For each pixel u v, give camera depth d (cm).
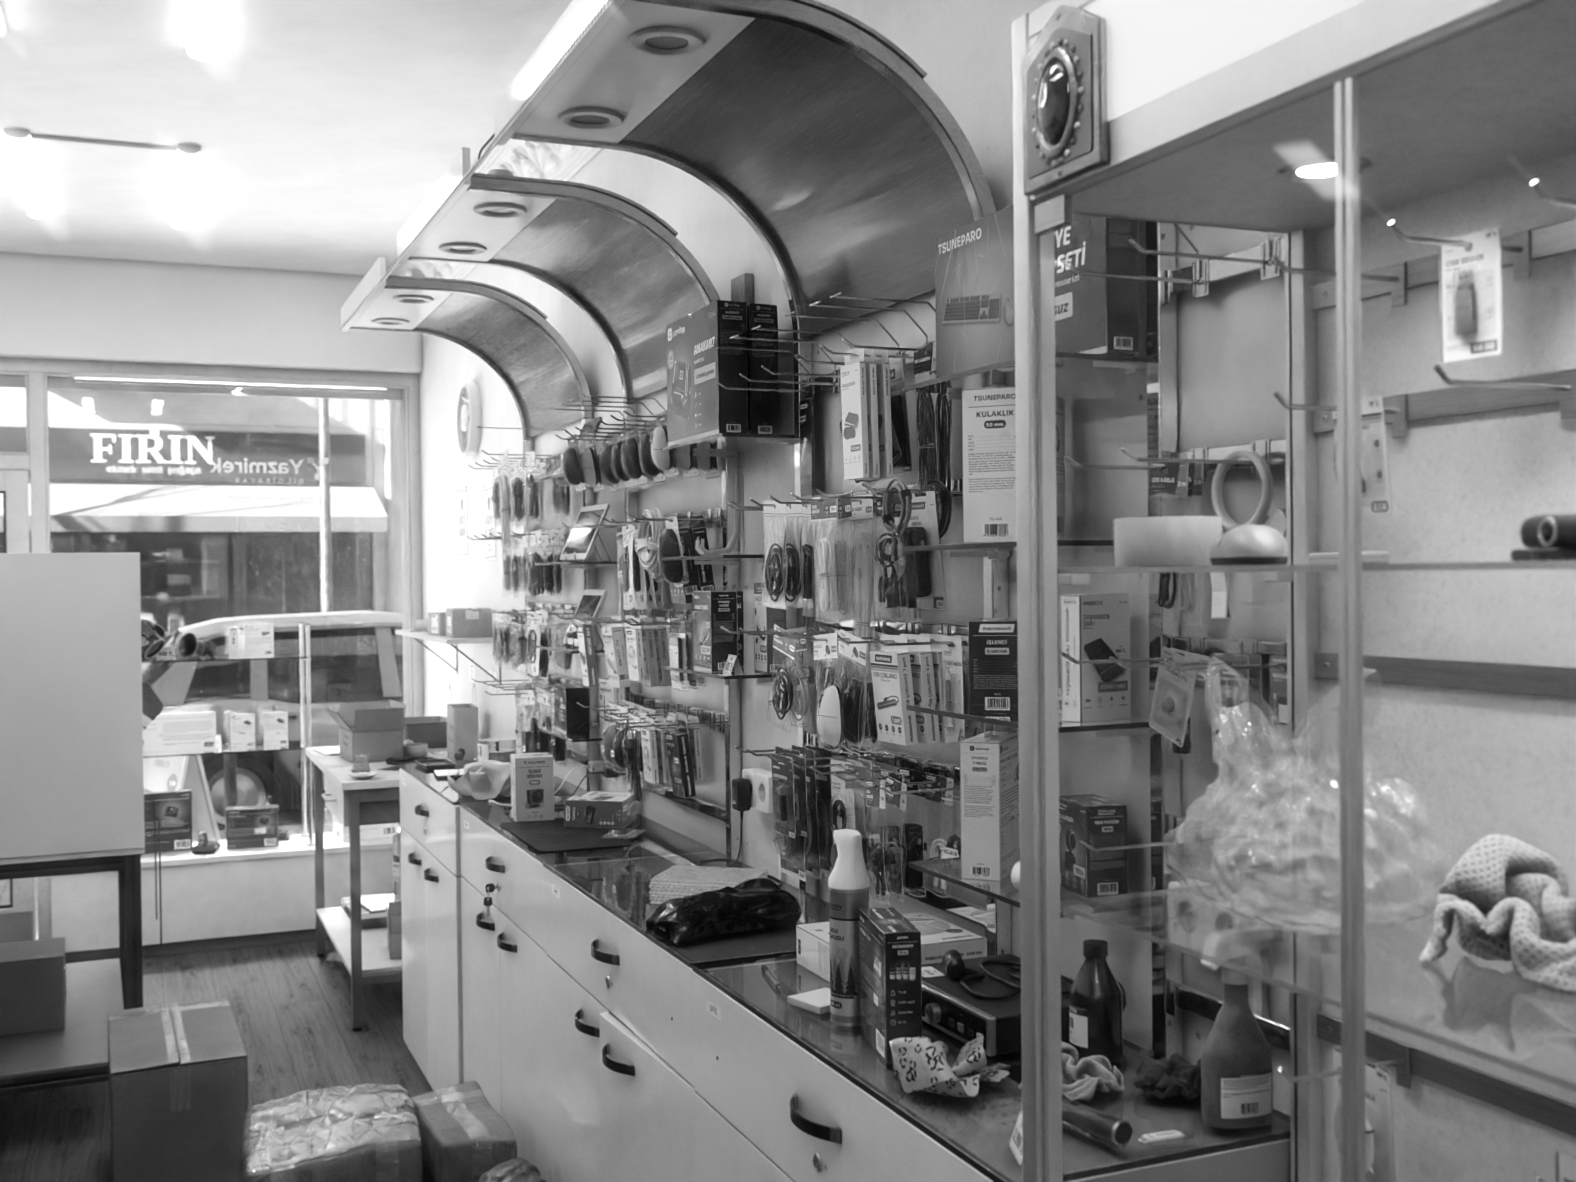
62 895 648.5
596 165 458.4
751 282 343.6
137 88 446.9
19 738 434.2
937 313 242.0
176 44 410.6
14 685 433.6
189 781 811.1
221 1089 387.7
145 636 671.8
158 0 379.3
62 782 438.8
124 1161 378.5
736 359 309.8
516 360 501.4
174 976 631.5
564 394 476.9
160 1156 381.9
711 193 368.3
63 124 481.3
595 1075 307.7
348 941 600.1
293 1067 512.1
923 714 250.1
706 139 286.0
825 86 249.2
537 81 260.6
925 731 250.1
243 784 1022.2
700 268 345.3
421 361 736.9
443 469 692.0
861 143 259.0
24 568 434.4
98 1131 454.5
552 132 285.8
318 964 648.6
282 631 1049.3
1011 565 241.0
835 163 269.8
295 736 1031.7
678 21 229.3
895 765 273.6
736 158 289.5
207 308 699.2
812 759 288.2
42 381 682.1
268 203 585.3
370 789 553.7
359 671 1060.0
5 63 424.1
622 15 226.5
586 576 457.1
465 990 432.0
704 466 353.8
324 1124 349.9
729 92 262.1
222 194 570.8
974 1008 204.4
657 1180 269.1
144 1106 380.3
